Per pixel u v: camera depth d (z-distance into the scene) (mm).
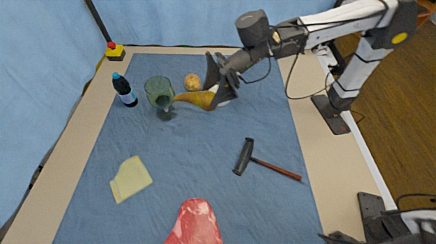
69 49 733
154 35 976
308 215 548
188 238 499
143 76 879
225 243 508
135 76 878
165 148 668
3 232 810
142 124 726
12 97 530
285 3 820
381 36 431
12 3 538
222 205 562
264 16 385
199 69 909
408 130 1670
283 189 589
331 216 547
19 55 557
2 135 517
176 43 1008
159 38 983
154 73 891
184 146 673
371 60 495
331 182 603
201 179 606
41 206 558
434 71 2120
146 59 950
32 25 598
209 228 513
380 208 551
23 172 580
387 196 583
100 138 689
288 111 765
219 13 876
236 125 725
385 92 1932
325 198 575
